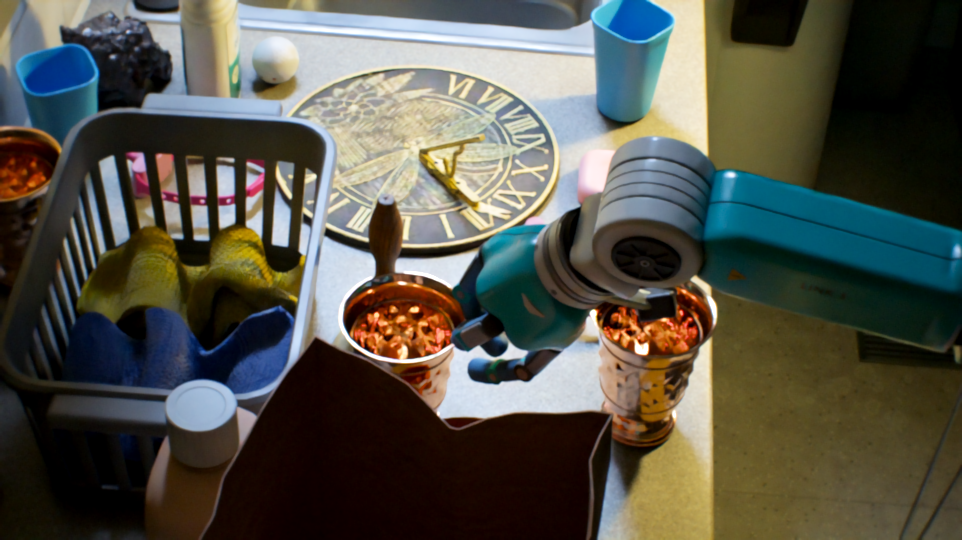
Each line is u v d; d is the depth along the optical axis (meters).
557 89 1.587
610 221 0.988
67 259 1.268
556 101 1.574
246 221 1.375
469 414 1.290
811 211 0.998
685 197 0.990
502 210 1.447
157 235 1.331
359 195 1.457
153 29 1.635
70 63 1.455
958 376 2.589
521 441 0.832
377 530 0.922
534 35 1.644
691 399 1.309
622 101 1.531
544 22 2.073
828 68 2.586
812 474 2.437
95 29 1.500
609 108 1.545
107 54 1.496
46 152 1.336
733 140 2.625
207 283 1.274
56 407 1.093
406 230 1.425
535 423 0.824
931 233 1.001
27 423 1.264
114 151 1.331
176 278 1.309
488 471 0.847
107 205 1.353
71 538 1.188
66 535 1.189
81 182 1.303
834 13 2.504
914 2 2.892
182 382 1.231
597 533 0.844
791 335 2.642
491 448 0.832
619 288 1.040
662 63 1.525
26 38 1.493
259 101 1.334
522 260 1.076
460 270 1.404
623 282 1.034
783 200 1.000
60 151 1.320
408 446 0.863
